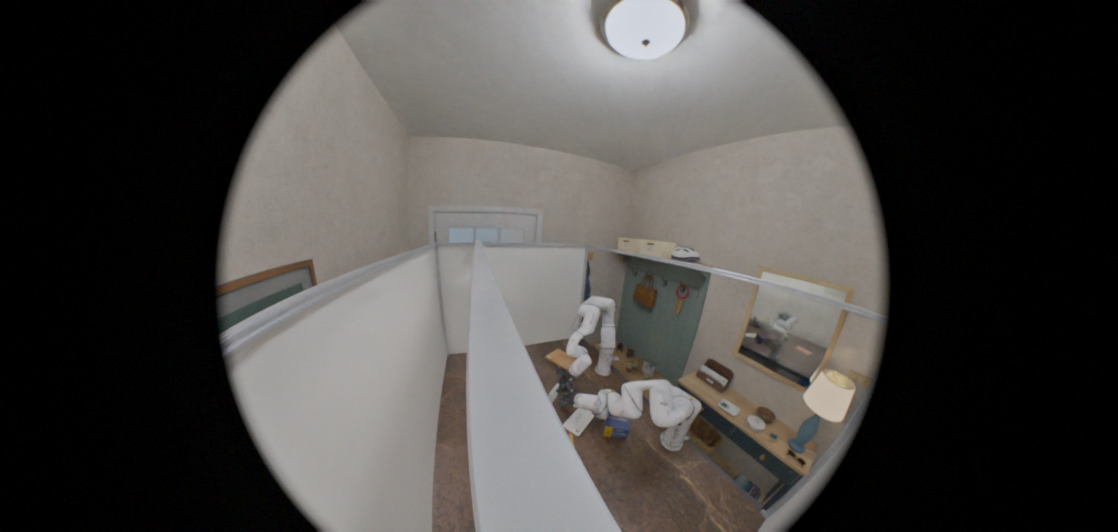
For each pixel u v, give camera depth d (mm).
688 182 1571
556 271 1697
